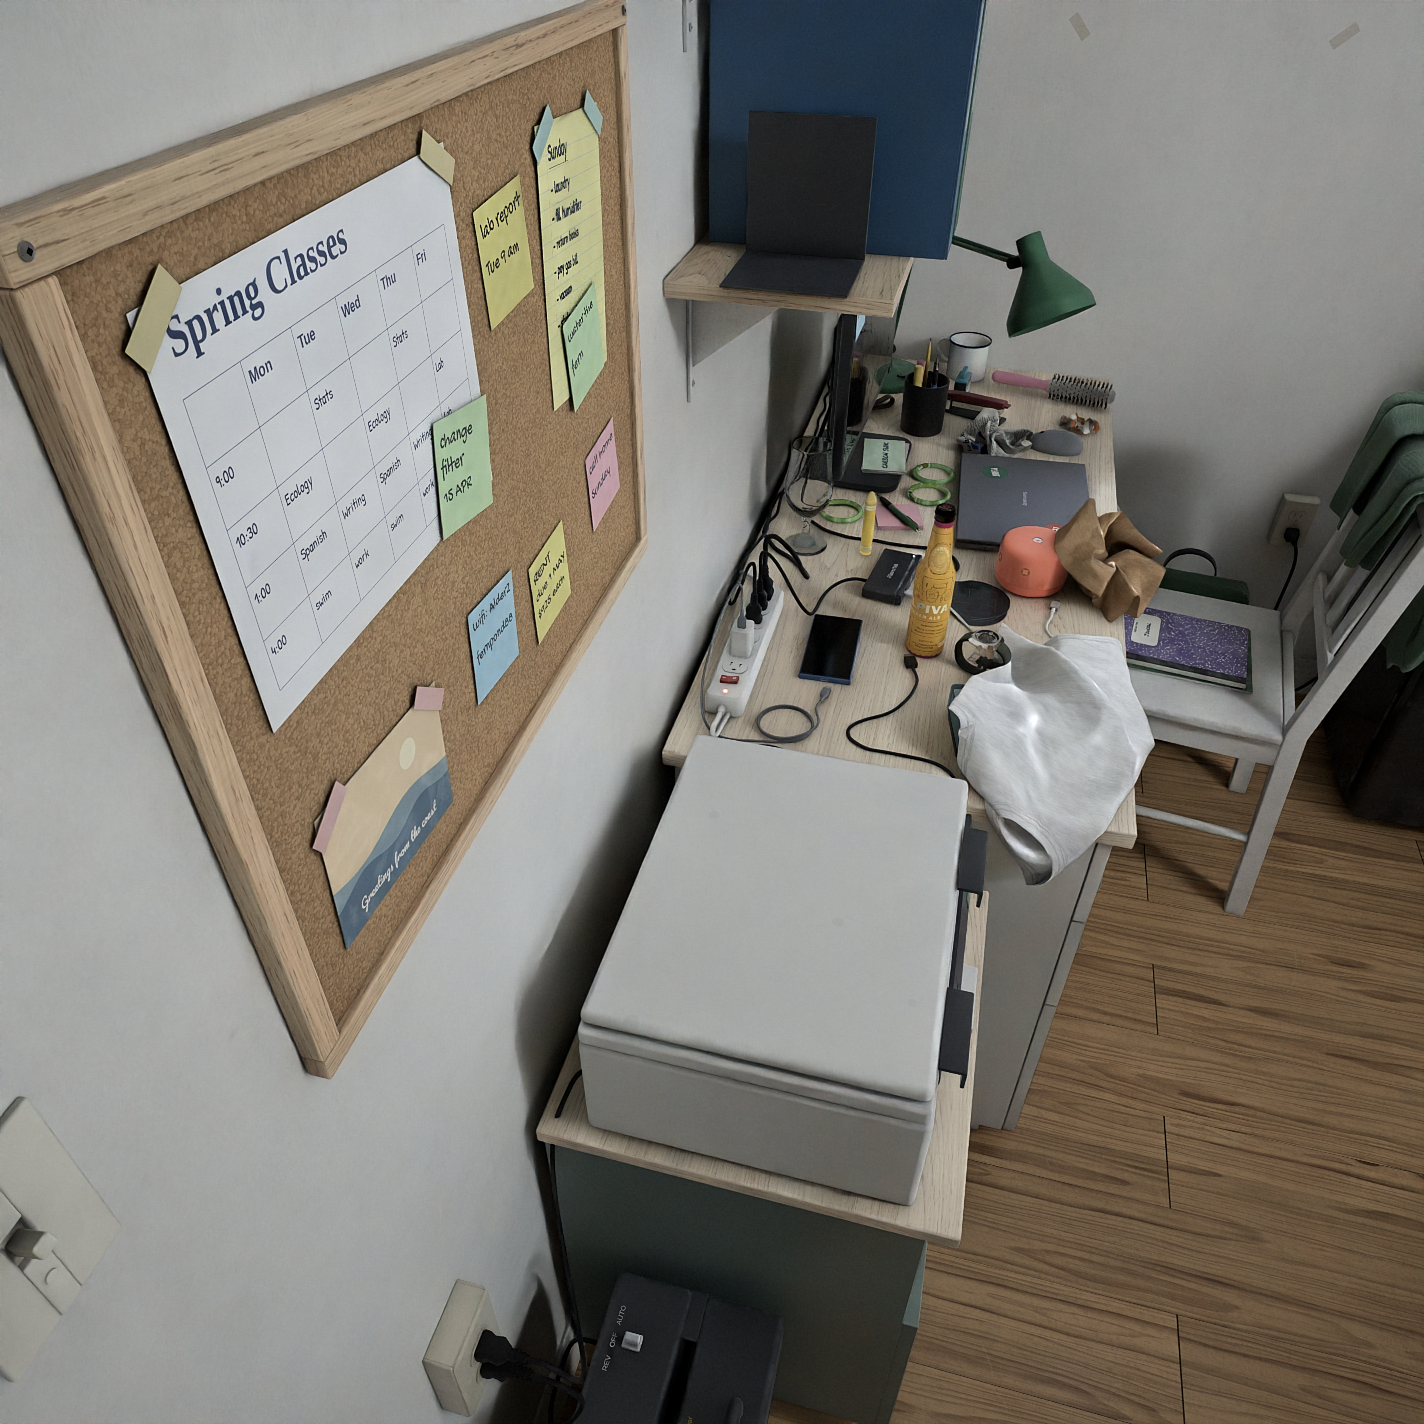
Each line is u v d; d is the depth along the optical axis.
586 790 1.144
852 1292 1.166
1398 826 2.308
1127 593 1.572
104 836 0.467
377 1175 0.793
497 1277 1.119
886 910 1.079
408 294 0.609
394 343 0.603
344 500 0.580
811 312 2.053
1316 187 2.022
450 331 0.663
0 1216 0.436
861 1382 1.309
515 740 0.883
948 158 1.096
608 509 1.024
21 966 0.434
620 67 0.857
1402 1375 1.489
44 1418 0.490
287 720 0.566
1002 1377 1.487
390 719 0.674
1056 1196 1.684
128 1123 0.513
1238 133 2.002
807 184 1.110
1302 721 1.823
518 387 0.780
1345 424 2.266
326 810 0.611
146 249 0.420
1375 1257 1.612
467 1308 0.977
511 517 0.805
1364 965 2.026
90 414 0.399
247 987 0.591
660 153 1.039
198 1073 0.560
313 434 0.543
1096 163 2.090
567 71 0.773
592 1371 1.122
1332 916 2.117
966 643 1.558
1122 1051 1.883
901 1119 0.956
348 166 0.538
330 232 0.531
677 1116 1.045
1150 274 2.186
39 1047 0.450
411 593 0.674
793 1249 1.139
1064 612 1.619
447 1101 0.904
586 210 0.844
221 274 0.461
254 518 0.508
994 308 2.305
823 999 0.997
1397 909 2.131
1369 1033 1.911
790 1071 0.962
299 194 0.505
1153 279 2.190
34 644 0.414
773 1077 0.961
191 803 0.520
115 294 0.409
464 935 0.881
